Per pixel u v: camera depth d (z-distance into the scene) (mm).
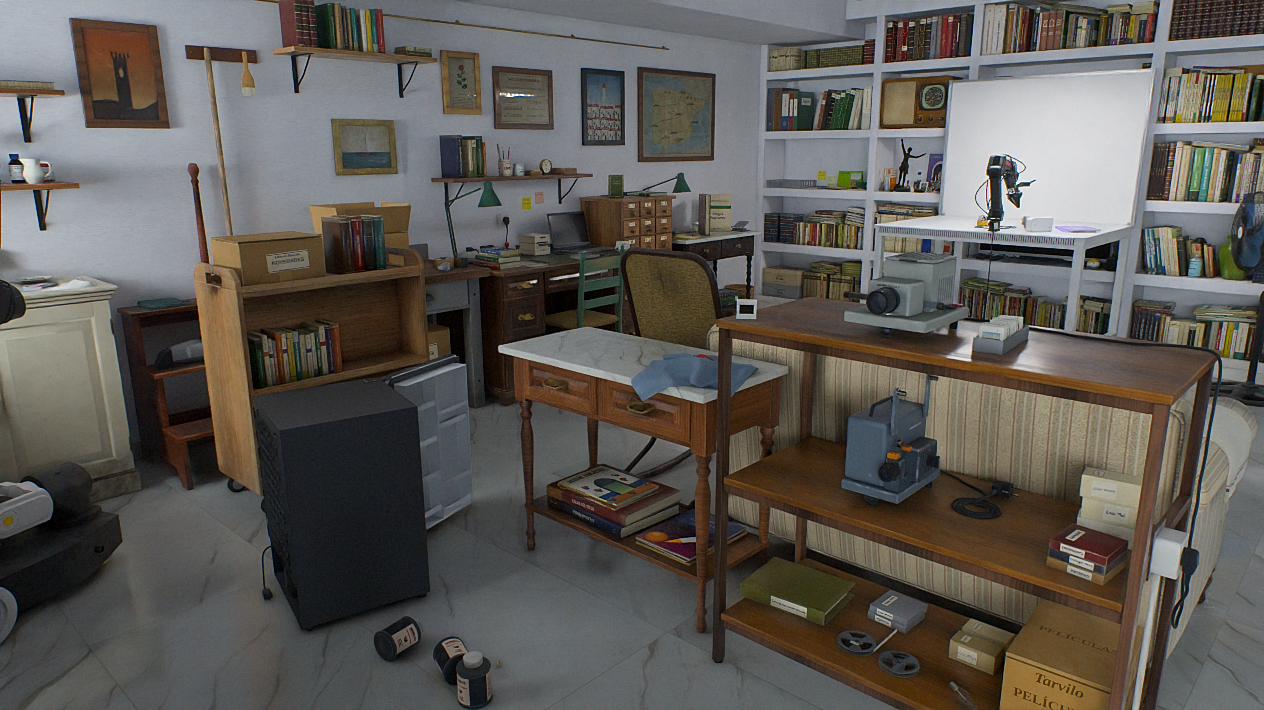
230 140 4015
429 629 2518
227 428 3352
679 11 5204
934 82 6048
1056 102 5448
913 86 6163
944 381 2215
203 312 3306
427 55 4512
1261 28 4745
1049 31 5476
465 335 4585
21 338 3161
